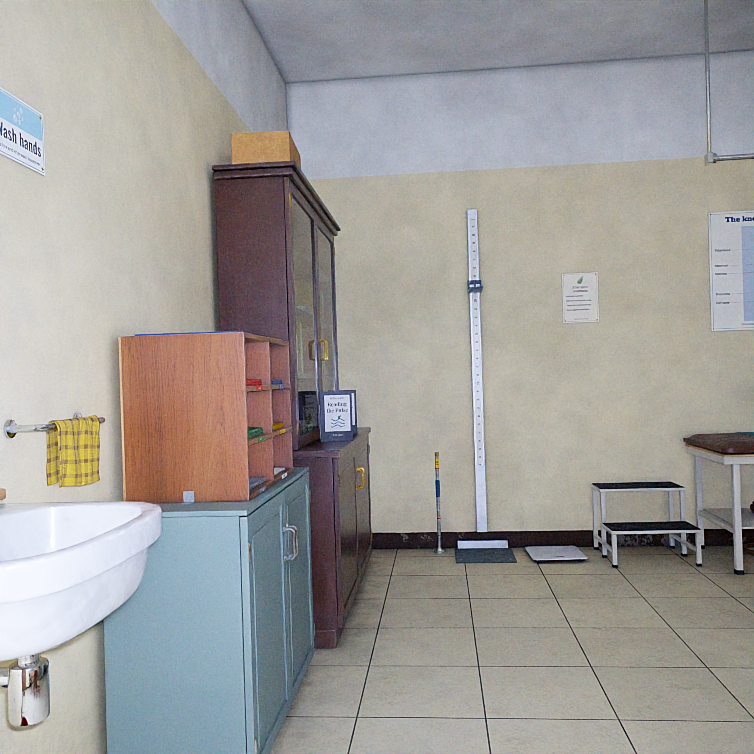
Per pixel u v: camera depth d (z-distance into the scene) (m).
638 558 4.075
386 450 4.474
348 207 4.484
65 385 1.741
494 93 4.405
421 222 4.447
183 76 2.645
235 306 2.896
